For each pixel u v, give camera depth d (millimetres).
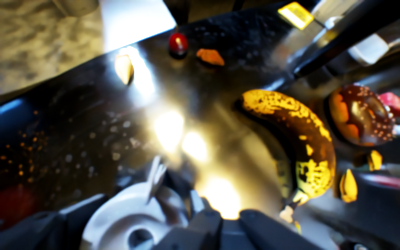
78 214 55
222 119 132
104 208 57
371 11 83
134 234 71
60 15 235
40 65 193
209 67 151
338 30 113
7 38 199
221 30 176
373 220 122
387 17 77
